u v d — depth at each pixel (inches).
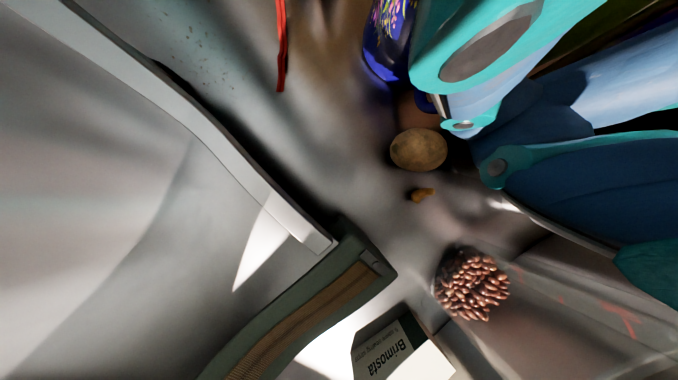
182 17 4.19
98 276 2.89
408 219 6.29
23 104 2.46
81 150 2.56
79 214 2.69
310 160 5.40
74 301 2.92
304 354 6.75
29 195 2.61
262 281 3.40
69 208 2.67
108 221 2.75
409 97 5.54
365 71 5.13
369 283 3.80
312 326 3.80
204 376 3.62
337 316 3.94
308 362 6.86
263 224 3.22
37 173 2.57
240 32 4.36
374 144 5.63
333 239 3.49
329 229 4.94
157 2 4.13
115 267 2.89
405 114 5.62
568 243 7.50
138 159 2.64
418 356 5.68
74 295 2.90
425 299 7.32
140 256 2.91
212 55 4.34
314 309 3.71
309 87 4.97
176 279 3.08
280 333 3.70
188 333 3.32
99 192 2.67
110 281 2.92
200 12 4.22
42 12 2.12
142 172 2.68
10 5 2.10
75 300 2.92
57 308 2.91
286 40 4.48
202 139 2.44
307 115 5.14
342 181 5.67
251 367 3.71
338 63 4.94
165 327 3.22
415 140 4.08
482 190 6.81
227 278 3.26
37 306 2.87
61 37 2.14
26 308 2.86
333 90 5.11
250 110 4.79
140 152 2.63
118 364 3.21
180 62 4.28
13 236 2.68
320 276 3.65
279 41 4.47
